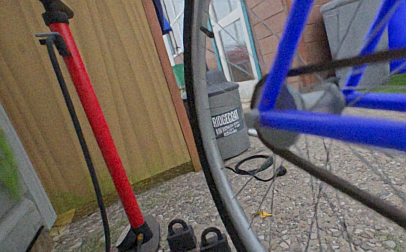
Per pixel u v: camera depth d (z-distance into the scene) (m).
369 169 0.736
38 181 0.733
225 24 2.850
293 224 0.580
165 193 0.918
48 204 0.742
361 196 0.165
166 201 0.851
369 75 1.814
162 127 0.969
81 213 0.923
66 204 0.824
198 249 0.573
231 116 1.077
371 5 1.681
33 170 0.728
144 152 0.941
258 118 0.210
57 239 0.779
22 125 0.756
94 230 0.776
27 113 0.760
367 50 0.247
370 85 1.836
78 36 0.811
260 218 0.633
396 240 0.465
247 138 1.173
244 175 0.904
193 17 0.426
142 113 0.928
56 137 0.799
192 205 0.782
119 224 0.774
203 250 0.498
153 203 0.860
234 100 1.091
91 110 0.554
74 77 0.536
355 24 1.728
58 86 0.793
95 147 0.857
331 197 0.647
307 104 0.236
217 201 0.468
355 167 0.768
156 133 0.959
